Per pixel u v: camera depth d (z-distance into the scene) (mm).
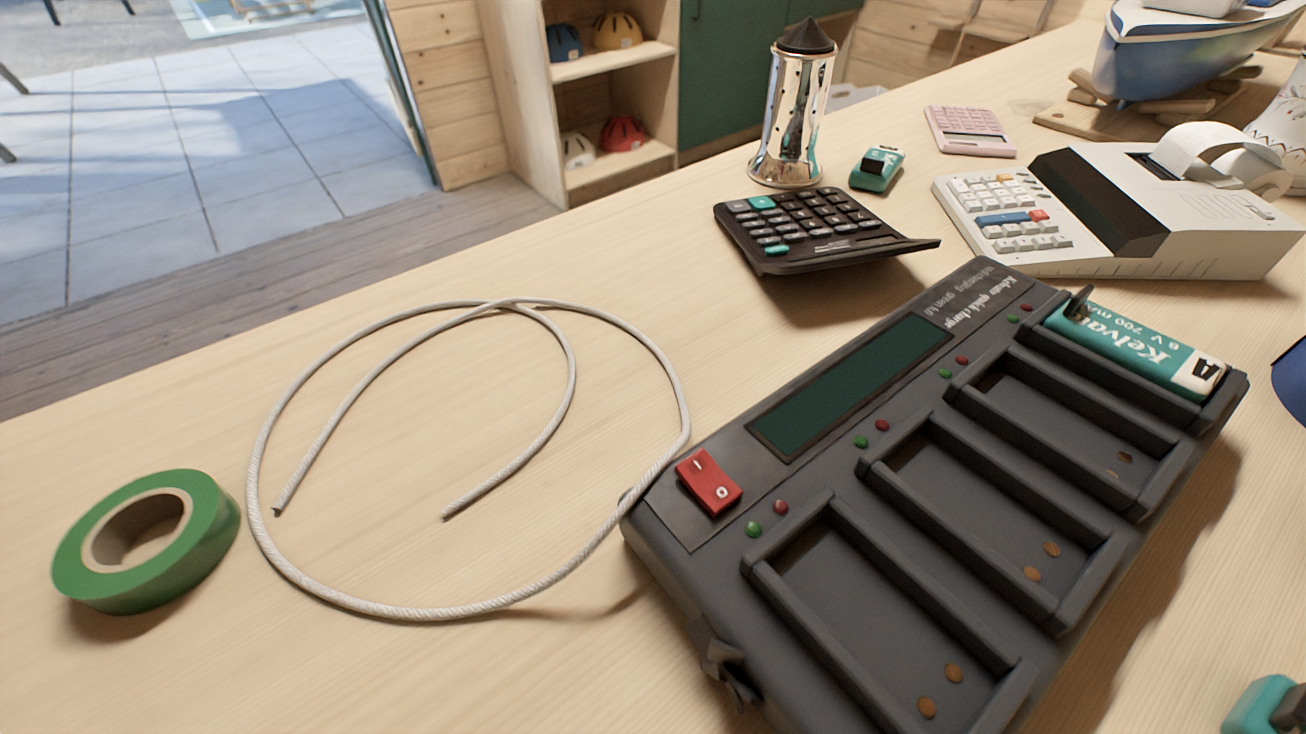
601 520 259
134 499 249
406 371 332
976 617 182
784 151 479
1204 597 231
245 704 206
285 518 262
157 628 226
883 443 233
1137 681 209
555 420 298
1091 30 856
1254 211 378
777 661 183
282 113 3035
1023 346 292
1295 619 224
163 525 260
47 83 3444
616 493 270
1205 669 211
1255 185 413
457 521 260
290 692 209
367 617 228
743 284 391
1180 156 412
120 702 207
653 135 2468
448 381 326
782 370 329
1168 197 390
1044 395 267
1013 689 166
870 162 473
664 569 213
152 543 253
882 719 165
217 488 252
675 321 363
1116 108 571
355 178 2460
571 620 227
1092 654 215
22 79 3505
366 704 206
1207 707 202
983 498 227
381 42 2176
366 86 3342
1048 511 216
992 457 227
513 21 1858
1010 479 224
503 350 344
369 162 2576
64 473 281
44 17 4695
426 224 2165
